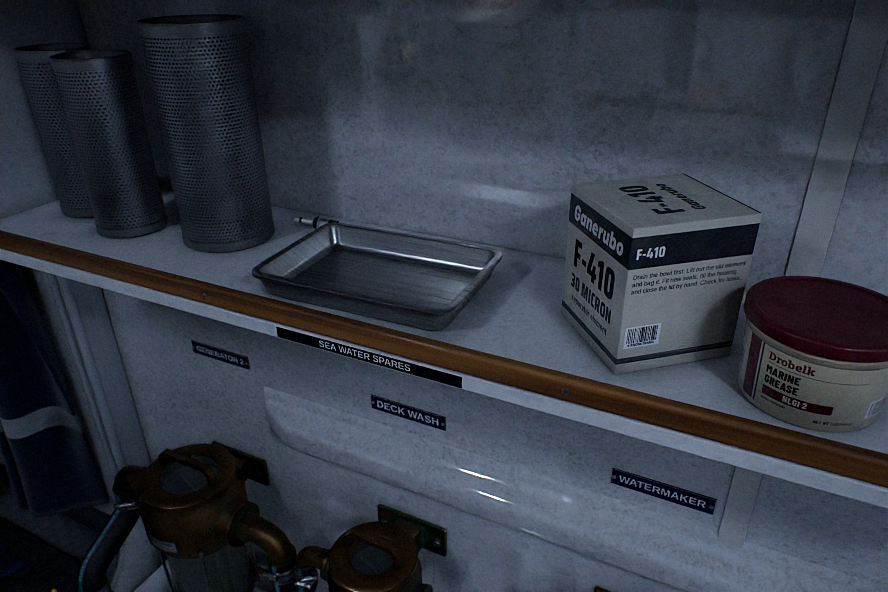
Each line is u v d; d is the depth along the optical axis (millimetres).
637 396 495
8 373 1377
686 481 826
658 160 675
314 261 759
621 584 952
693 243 515
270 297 692
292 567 1108
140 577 1540
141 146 814
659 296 531
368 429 1053
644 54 639
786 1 570
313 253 765
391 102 786
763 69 599
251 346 1103
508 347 599
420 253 755
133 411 1353
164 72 702
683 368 565
